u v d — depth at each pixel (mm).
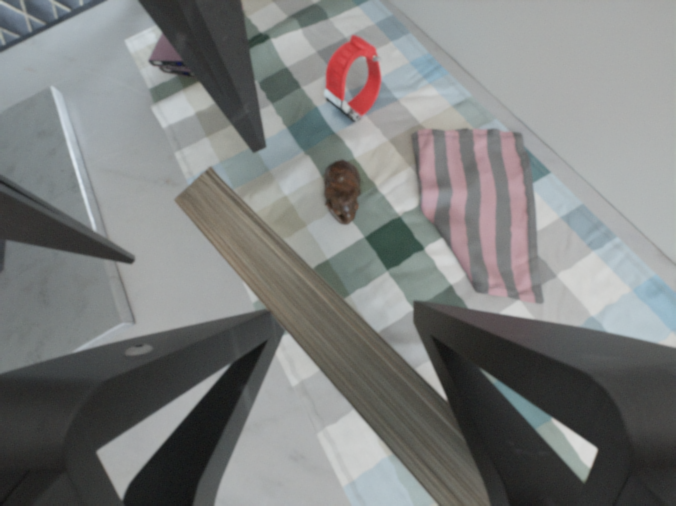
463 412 70
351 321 91
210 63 78
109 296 284
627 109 228
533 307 257
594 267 263
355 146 325
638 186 250
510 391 237
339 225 301
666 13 182
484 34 302
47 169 345
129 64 414
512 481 55
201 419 71
